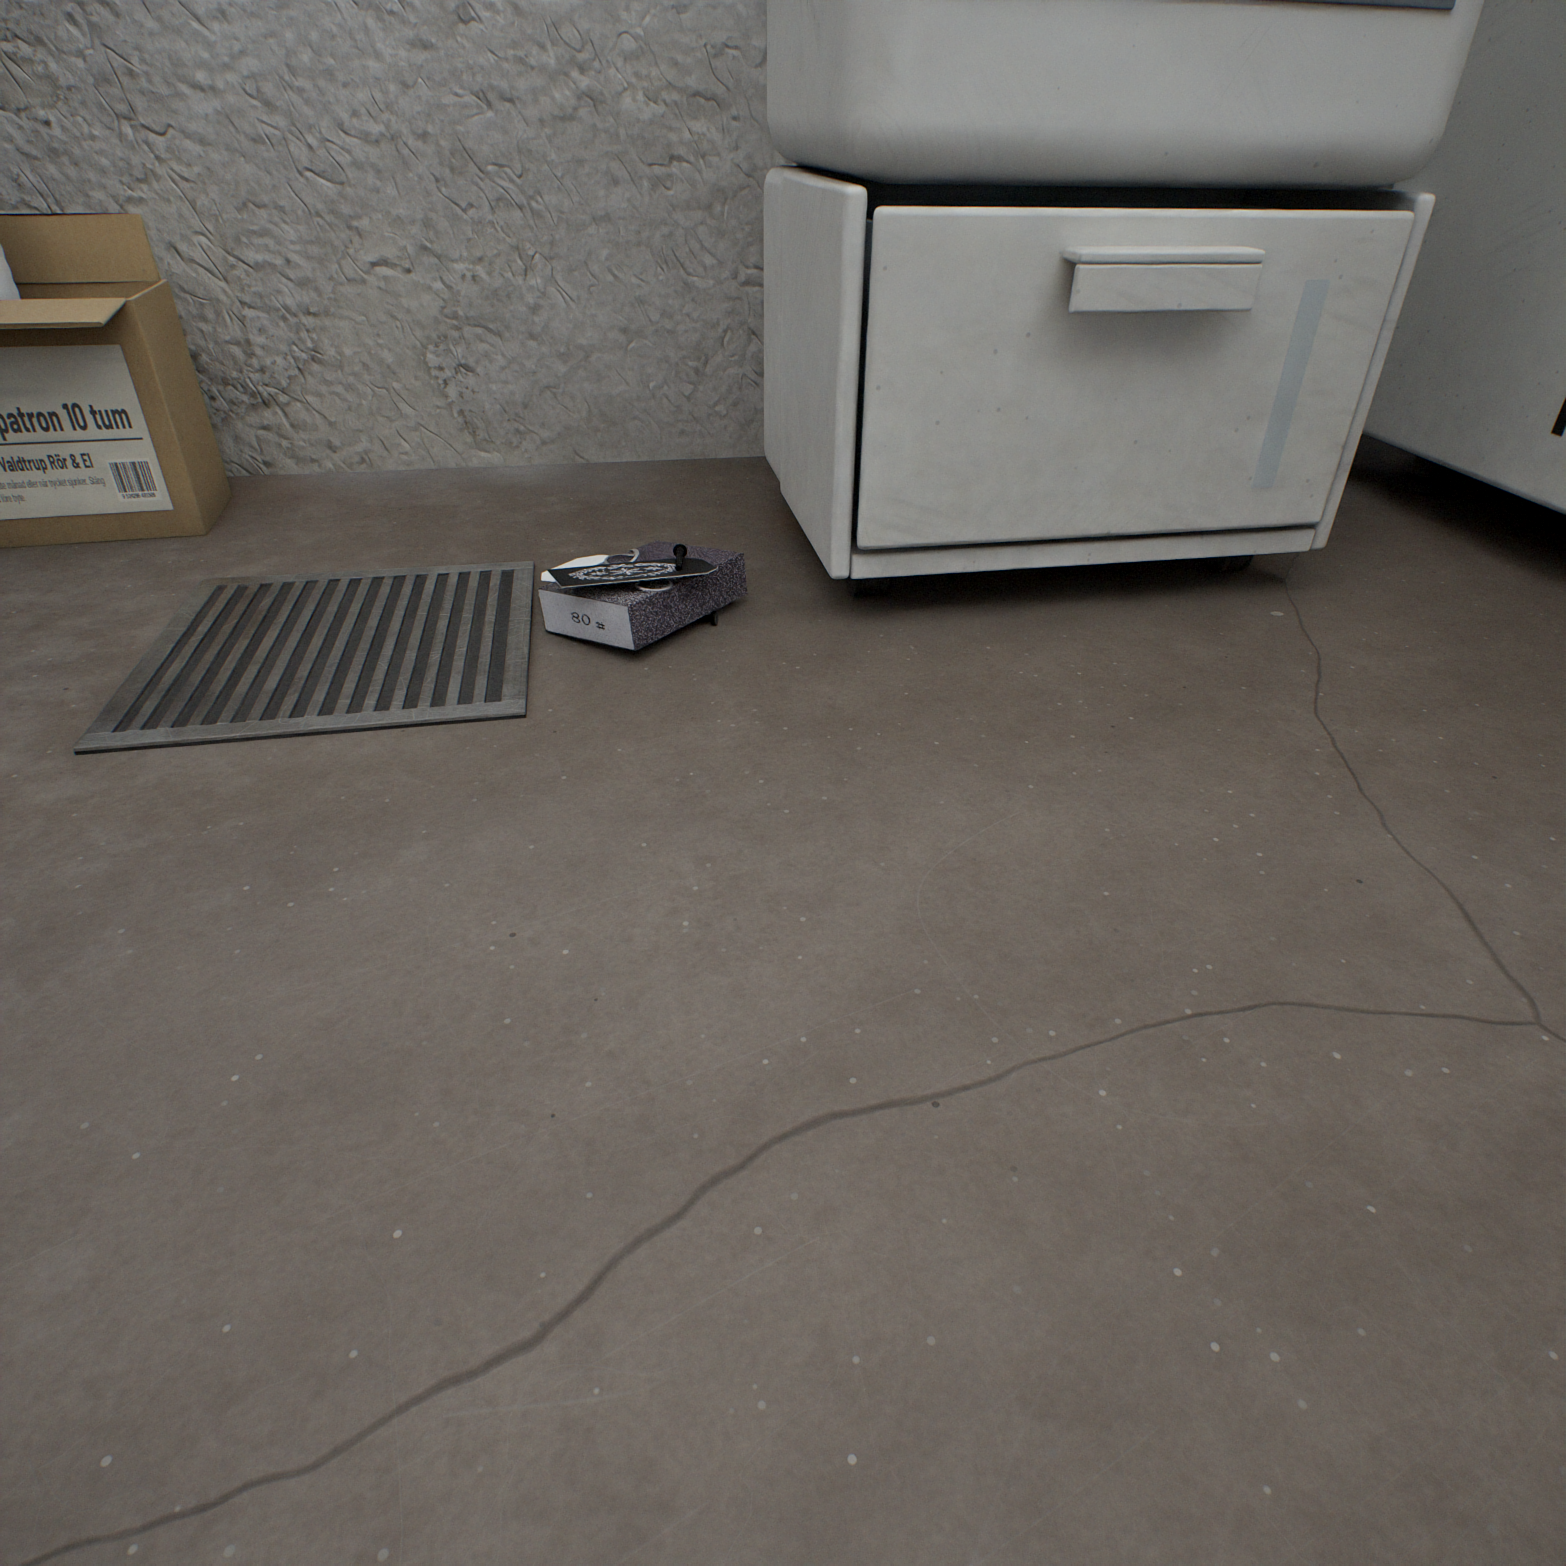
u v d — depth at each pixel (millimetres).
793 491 646
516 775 448
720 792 440
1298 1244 267
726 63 719
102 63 650
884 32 430
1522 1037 330
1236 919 376
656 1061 314
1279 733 493
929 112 447
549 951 354
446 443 818
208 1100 298
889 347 497
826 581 643
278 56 666
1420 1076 316
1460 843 420
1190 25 450
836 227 481
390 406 795
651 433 847
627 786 442
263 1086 303
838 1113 299
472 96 699
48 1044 315
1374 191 546
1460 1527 214
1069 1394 234
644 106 723
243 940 356
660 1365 238
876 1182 280
